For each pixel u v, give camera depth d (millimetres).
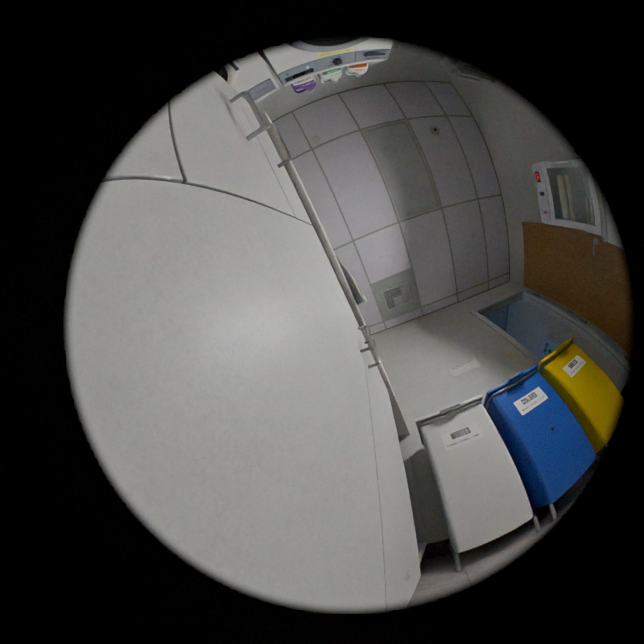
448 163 1299
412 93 813
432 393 1284
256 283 116
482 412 639
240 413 67
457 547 218
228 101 91
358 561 64
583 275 634
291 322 149
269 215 174
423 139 1179
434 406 1179
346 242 1830
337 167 1406
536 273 1316
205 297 69
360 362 388
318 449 111
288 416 98
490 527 220
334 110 1023
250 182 144
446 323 1947
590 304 613
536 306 1474
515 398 585
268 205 179
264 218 159
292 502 64
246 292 102
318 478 94
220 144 90
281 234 194
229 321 81
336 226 1739
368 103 963
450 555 273
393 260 1929
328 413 151
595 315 561
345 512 96
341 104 976
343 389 215
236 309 89
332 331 263
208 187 80
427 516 564
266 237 152
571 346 517
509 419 533
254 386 83
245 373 80
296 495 69
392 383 1569
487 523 242
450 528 306
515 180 1034
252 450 63
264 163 203
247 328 93
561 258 867
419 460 891
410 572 103
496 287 2037
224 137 96
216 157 86
